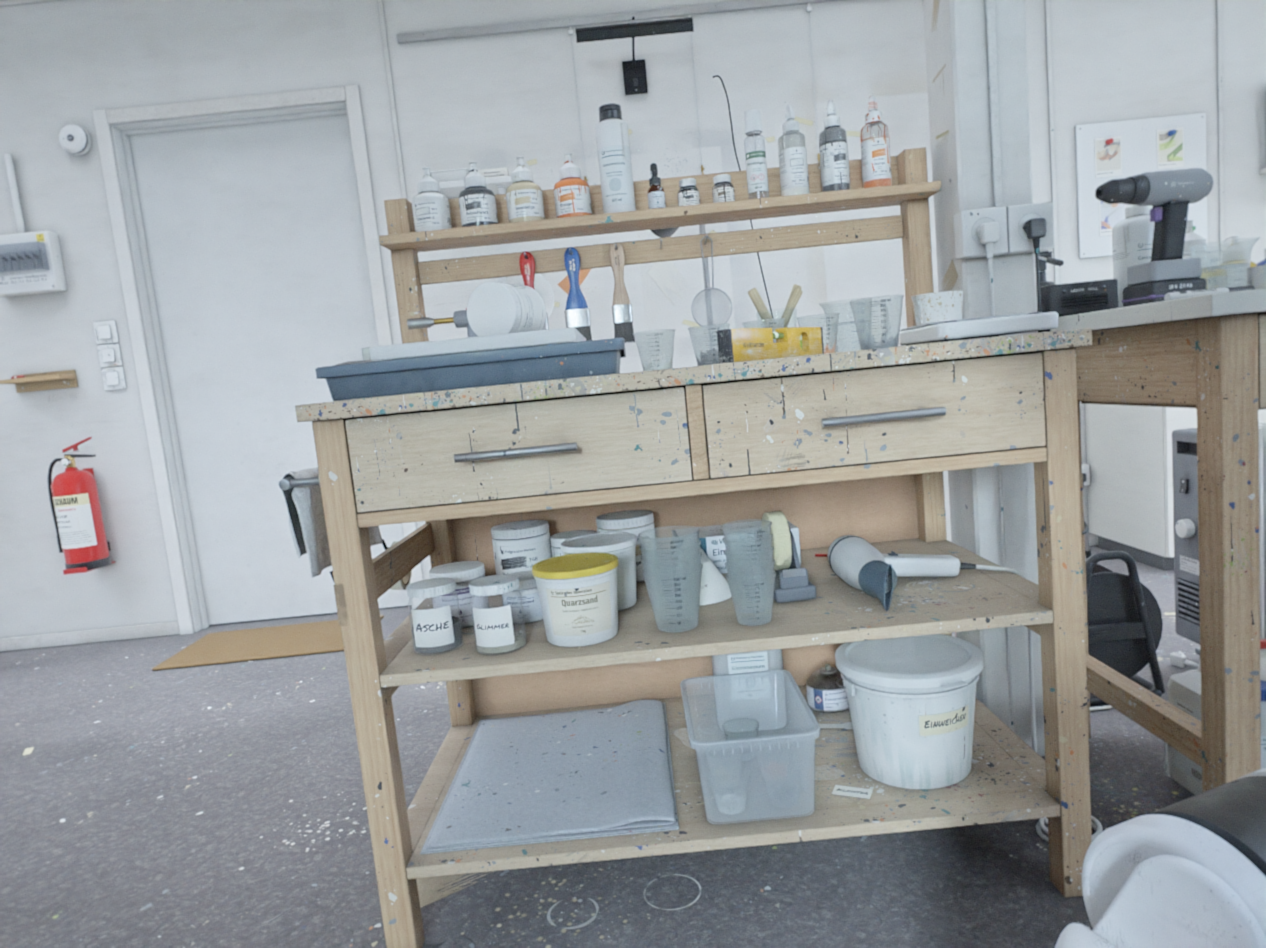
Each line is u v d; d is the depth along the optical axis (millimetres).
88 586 3343
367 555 1202
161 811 1824
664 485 1172
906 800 1287
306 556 3416
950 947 1172
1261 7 3123
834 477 1173
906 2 3109
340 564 1179
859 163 1669
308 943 1319
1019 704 1673
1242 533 1207
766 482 1173
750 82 3137
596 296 3226
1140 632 1885
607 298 3227
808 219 3199
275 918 1393
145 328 3224
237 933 1362
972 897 1274
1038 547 1225
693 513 1750
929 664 1323
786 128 1598
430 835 1312
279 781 1917
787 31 3117
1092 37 3130
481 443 1160
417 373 1165
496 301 1319
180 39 3100
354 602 1186
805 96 3145
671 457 1165
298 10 3091
